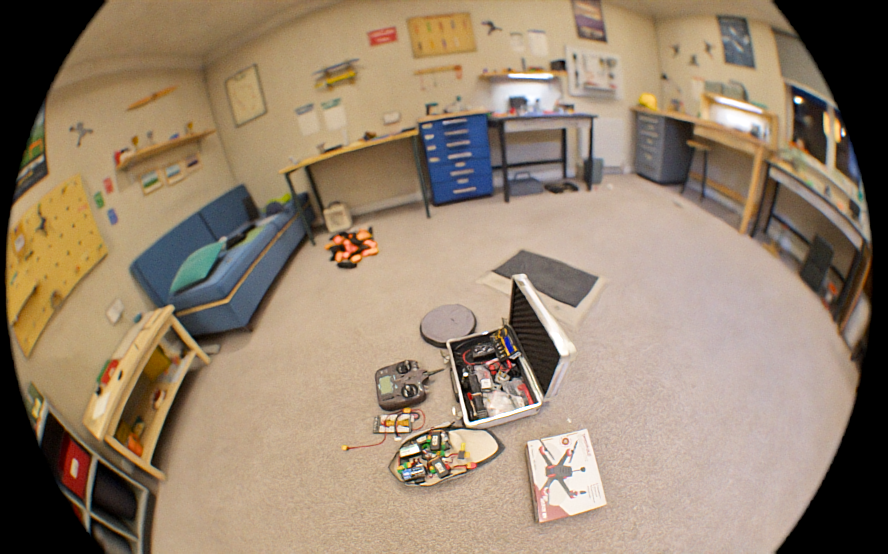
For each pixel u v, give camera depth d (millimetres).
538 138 2450
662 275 1164
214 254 1247
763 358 532
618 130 2317
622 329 968
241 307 1275
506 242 1719
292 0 1165
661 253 1319
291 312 1488
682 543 233
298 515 553
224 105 1746
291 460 730
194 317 1190
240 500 560
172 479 538
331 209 2294
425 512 573
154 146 956
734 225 1395
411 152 2429
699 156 1895
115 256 785
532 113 1974
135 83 619
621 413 688
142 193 1014
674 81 1742
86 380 388
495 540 471
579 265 1384
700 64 1213
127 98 603
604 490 505
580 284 1242
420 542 493
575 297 1175
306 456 747
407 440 749
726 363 636
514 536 470
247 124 1944
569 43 1809
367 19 1579
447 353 1071
